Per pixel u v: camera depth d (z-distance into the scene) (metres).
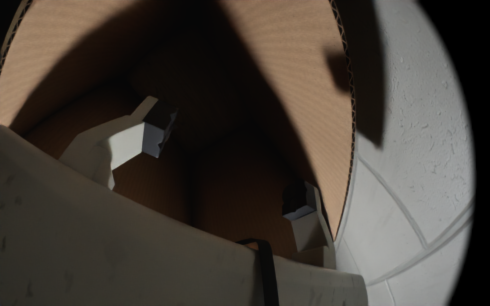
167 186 0.351
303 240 0.074
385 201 0.144
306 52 0.069
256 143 0.407
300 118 0.137
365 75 0.098
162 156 0.393
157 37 0.265
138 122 0.054
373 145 0.141
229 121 0.497
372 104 0.111
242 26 0.124
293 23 0.060
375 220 0.186
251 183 0.339
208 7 0.160
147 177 0.302
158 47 0.347
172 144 0.485
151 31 0.202
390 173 0.119
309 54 0.068
